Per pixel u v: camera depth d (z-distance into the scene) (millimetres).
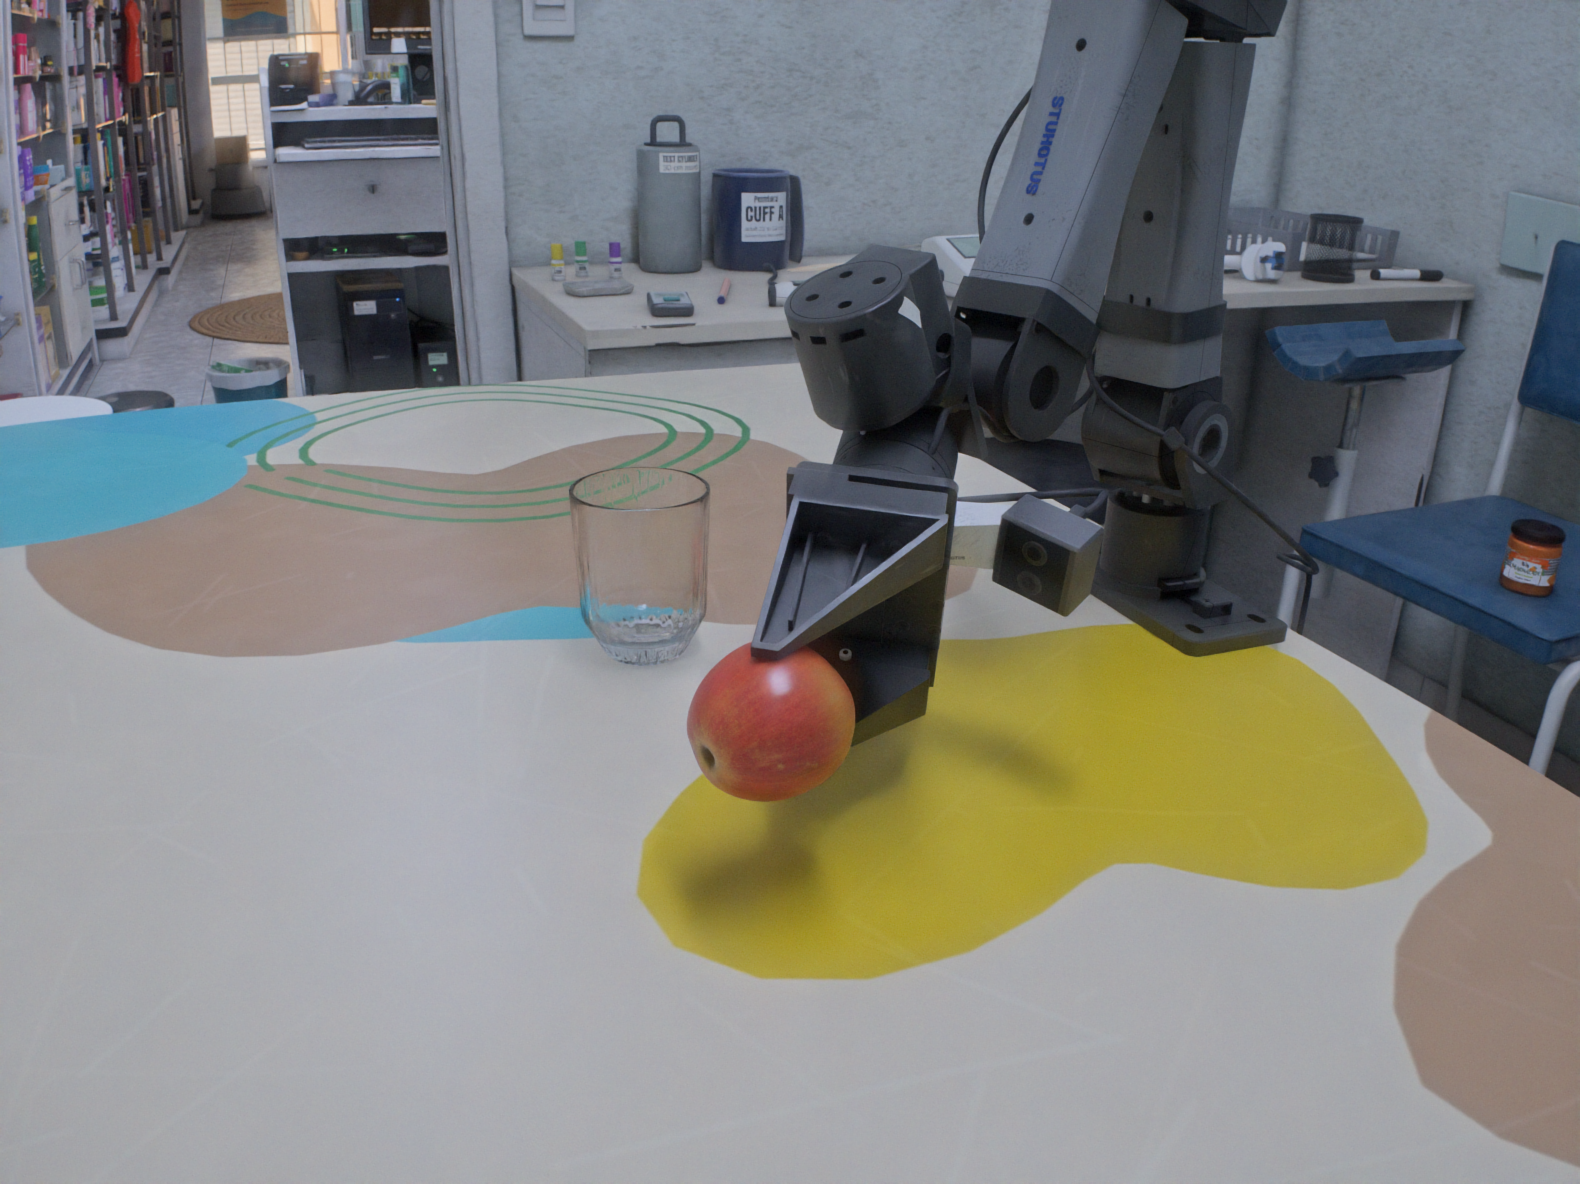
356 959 477
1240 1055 437
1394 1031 446
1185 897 522
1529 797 595
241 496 985
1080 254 626
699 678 701
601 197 1911
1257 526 2497
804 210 2038
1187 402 741
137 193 5899
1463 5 1878
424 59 3615
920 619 567
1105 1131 404
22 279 3353
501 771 606
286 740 631
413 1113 407
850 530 516
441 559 865
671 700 676
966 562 588
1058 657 734
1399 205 2102
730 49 1898
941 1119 409
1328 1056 435
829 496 514
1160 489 781
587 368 1504
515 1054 433
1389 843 560
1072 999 463
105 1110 398
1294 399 2356
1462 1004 458
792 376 1407
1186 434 731
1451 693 2008
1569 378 1694
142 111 6002
